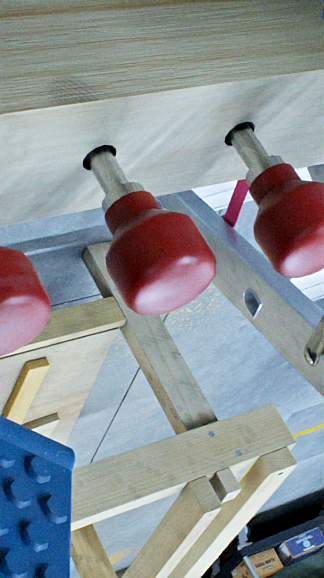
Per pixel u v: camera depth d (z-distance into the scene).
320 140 0.313
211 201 1.538
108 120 0.256
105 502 1.685
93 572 2.458
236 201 1.363
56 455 0.106
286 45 0.283
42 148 0.253
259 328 1.338
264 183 0.274
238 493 1.917
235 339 2.829
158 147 0.276
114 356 2.556
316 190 0.265
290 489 4.580
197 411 1.891
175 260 0.238
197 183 0.301
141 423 3.032
